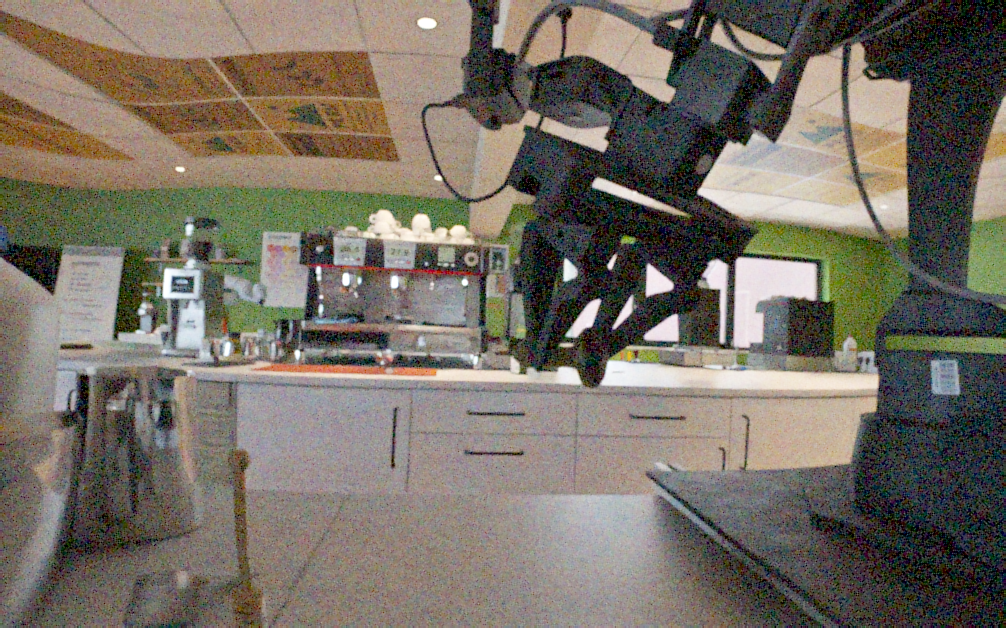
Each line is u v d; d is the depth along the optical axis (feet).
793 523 1.244
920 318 1.232
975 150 1.205
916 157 1.289
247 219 17.319
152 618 0.788
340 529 1.444
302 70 9.059
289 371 6.063
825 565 0.957
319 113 11.142
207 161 14.203
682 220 0.939
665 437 6.231
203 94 9.655
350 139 12.770
